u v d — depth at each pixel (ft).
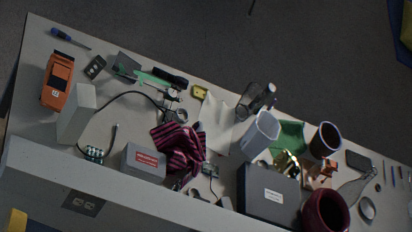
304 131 9.260
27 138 7.893
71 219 7.600
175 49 12.715
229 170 8.553
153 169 7.974
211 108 8.911
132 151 7.998
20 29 11.846
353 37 14.602
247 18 13.719
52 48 8.570
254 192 8.235
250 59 13.216
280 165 8.712
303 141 9.132
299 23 14.185
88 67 8.572
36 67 8.370
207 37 13.113
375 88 14.086
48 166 7.337
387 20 15.351
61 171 7.357
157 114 8.600
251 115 9.079
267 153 8.871
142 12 12.880
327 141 9.154
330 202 8.463
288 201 8.336
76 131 7.799
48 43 8.586
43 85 8.048
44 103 7.969
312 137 9.112
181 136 8.189
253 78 13.012
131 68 8.696
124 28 12.563
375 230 8.877
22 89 8.169
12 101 8.054
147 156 8.028
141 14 12.849
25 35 8.537
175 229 7.590
